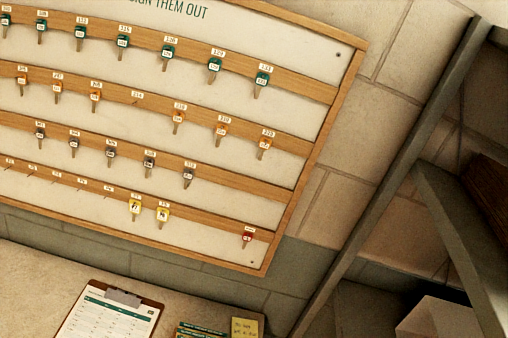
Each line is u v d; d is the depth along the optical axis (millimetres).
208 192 761
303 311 1026
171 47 545
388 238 848
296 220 823
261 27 534
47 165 715
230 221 799
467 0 486
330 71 582
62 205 790
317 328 1094
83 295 862
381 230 833
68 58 558
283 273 939
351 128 669
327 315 1050
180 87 607
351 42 538
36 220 843
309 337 1127
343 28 542
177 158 696
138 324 867
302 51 560
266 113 640
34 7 478
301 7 522
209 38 547
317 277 945
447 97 578
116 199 766
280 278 952
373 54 570
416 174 656
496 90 589
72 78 576
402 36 543
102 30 520
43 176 723
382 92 616
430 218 803
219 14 519
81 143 670
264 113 640
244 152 696
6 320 728
